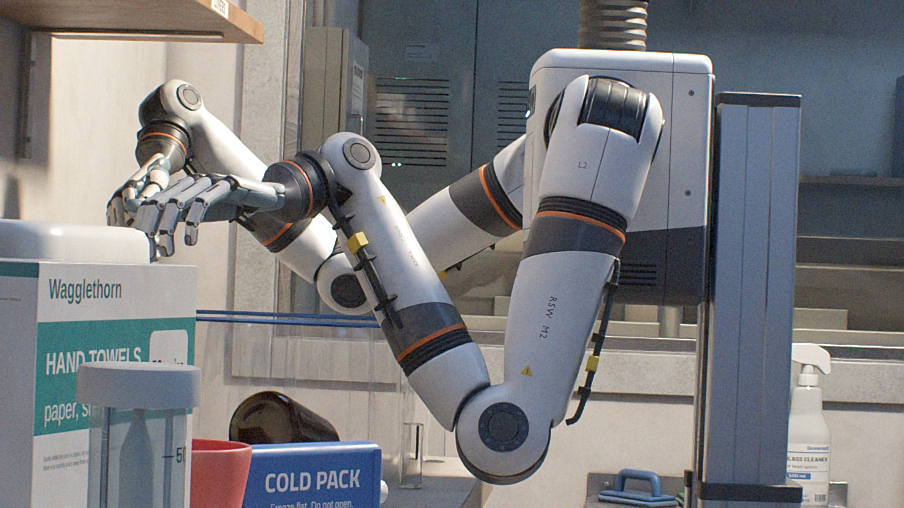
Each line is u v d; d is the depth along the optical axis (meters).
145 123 2.564
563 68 2.184
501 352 3.384
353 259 2.057
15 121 2.585
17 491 1.223
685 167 2.185
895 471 3.344
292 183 2.017
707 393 2.275
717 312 2.263
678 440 3.373
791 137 2.264
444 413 2.010
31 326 1.221
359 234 2.035
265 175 2.044
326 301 2.634
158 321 1.388
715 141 2.353
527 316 2.018
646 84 2.185
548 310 2.015
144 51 3.275
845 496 3.347
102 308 1.305
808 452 3.248
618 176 2.044
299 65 3.433
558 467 3.388
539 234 2.046
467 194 2.561
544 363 2.002
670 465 3.374
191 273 1.439
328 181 2.039
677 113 2.185
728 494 2.248
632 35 2.297
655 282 2.185
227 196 1.971
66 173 2.839
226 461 1.631
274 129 3.415
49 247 1.517
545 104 2.188
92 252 1.617
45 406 1.234
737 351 2.264
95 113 2.984
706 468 2.265
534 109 2.232
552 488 3.389
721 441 2.263
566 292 2.019
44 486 1.236
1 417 1.226
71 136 2.857
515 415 1.985
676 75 2.185
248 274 3.418
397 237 2.047
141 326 1.362
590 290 2.030
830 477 3.353
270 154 3.415
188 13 2.388
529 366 2.000
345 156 2.056
